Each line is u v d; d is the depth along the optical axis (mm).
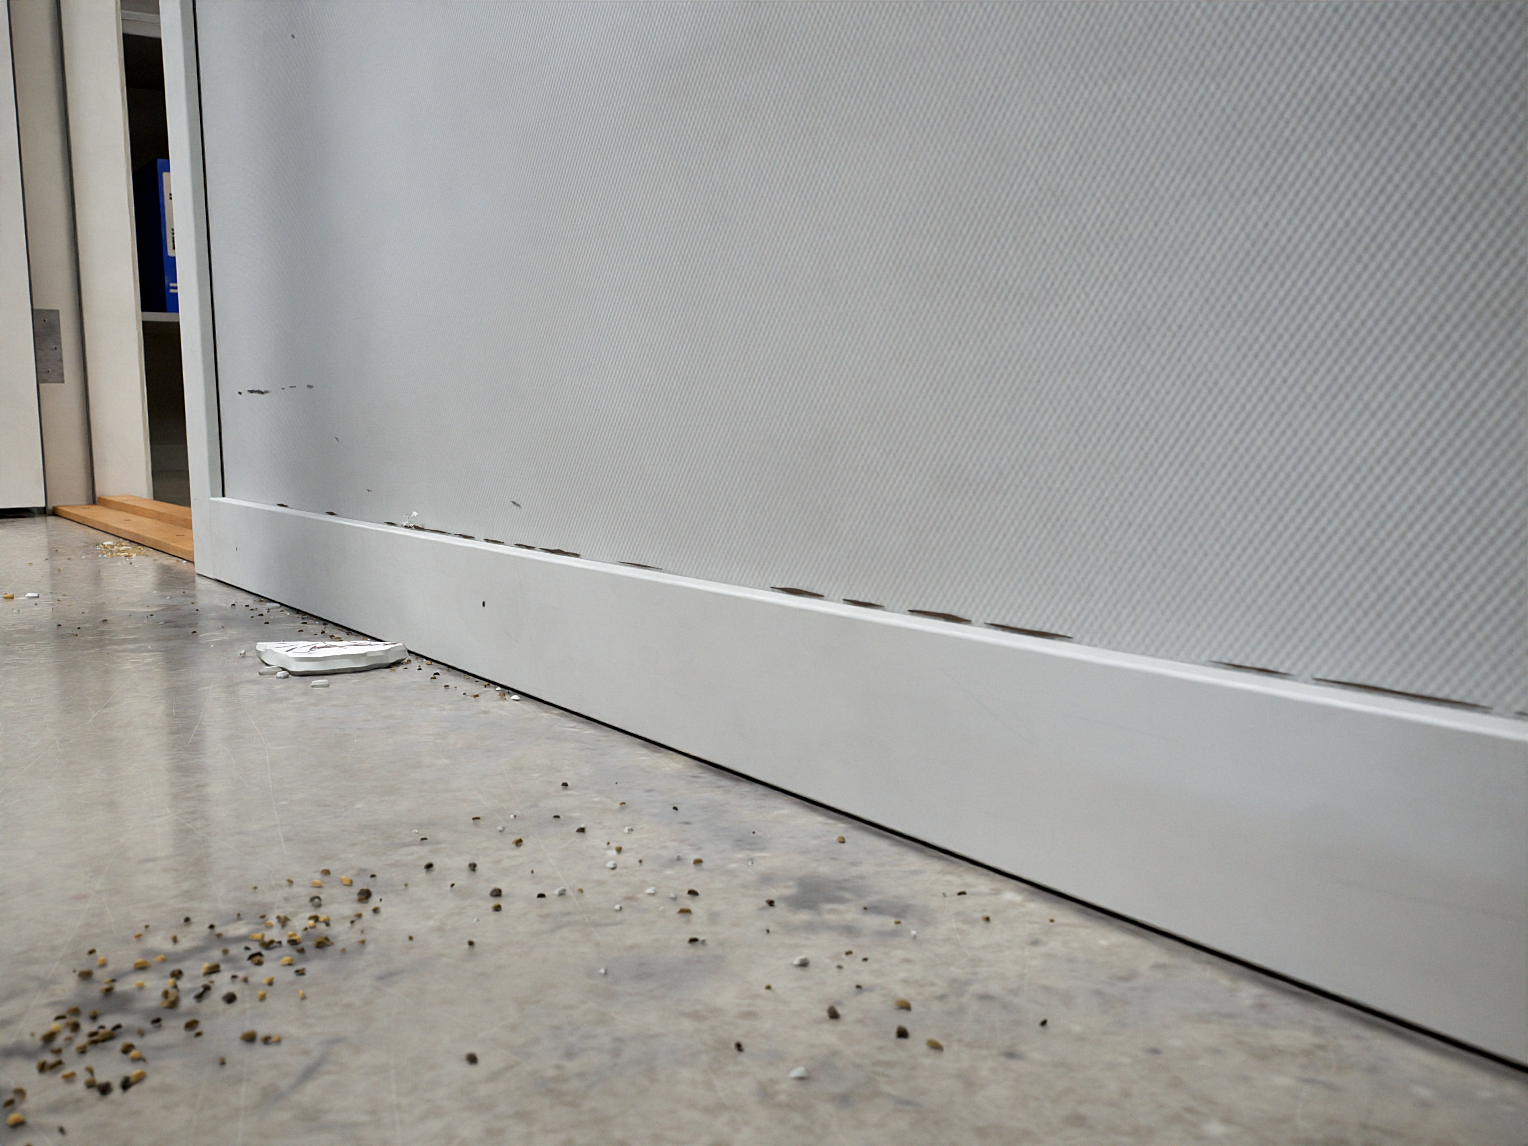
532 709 594
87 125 1842
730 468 490
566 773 487
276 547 930
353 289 801
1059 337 358
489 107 631
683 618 500
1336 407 295
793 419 456
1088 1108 250
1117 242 340
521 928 341
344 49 783
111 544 1397
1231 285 314
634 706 536
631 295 538
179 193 1076
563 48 569
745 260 472
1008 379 374
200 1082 265
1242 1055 270
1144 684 328
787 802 448
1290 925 300
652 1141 241
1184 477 329
